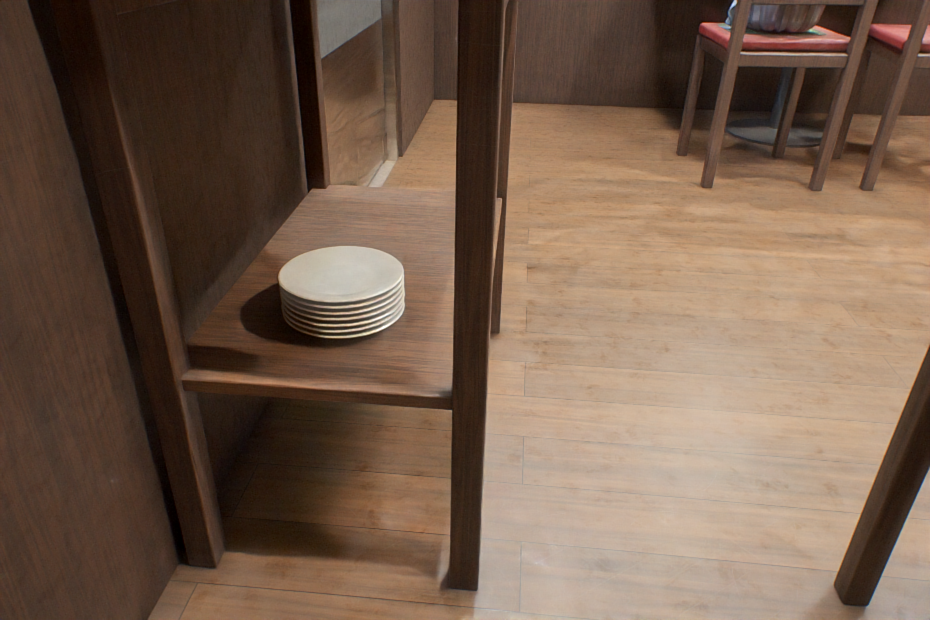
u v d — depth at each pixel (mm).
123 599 862
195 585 971
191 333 994
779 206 2275
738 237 2052
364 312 911
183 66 926
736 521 1090
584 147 2820
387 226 1269
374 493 1127
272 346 914
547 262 1884
